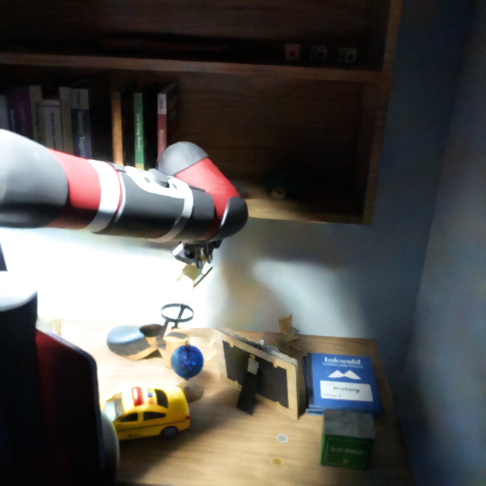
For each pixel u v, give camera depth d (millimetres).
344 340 1588
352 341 1586
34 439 670
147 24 1308
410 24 1287
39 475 690
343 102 1356
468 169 1223
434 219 1451
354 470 1143
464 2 1262
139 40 1222
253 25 1297
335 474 1131
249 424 1255
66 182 627
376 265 1530
